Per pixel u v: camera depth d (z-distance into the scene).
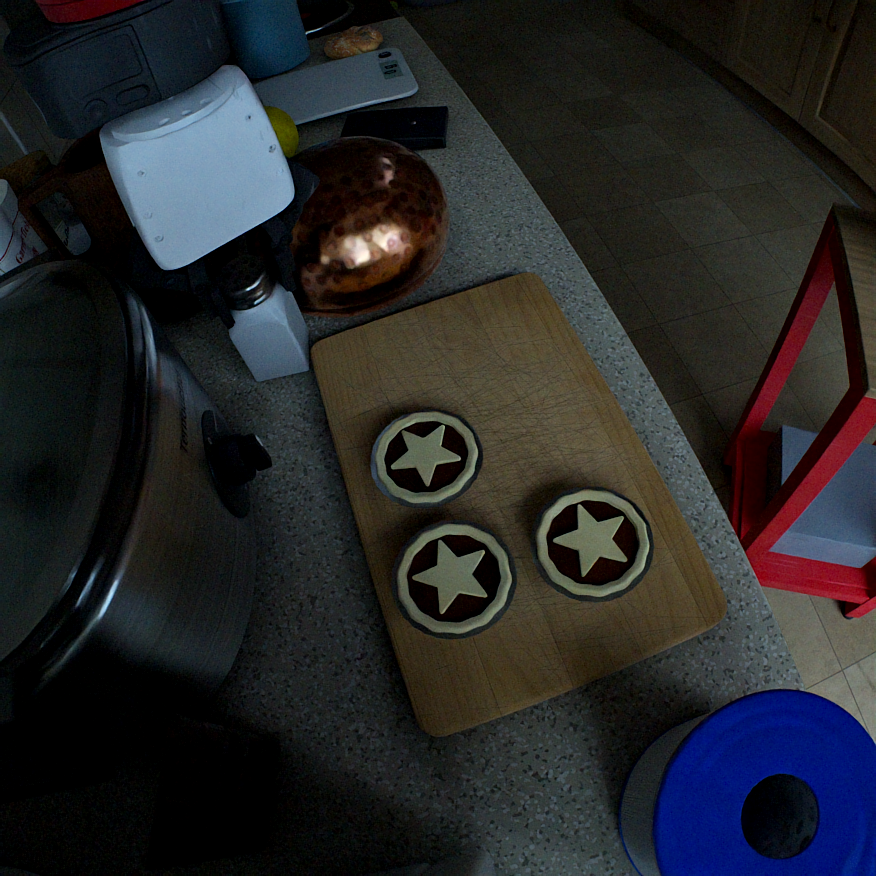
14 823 0.312
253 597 0.382
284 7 0.711
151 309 0.506
